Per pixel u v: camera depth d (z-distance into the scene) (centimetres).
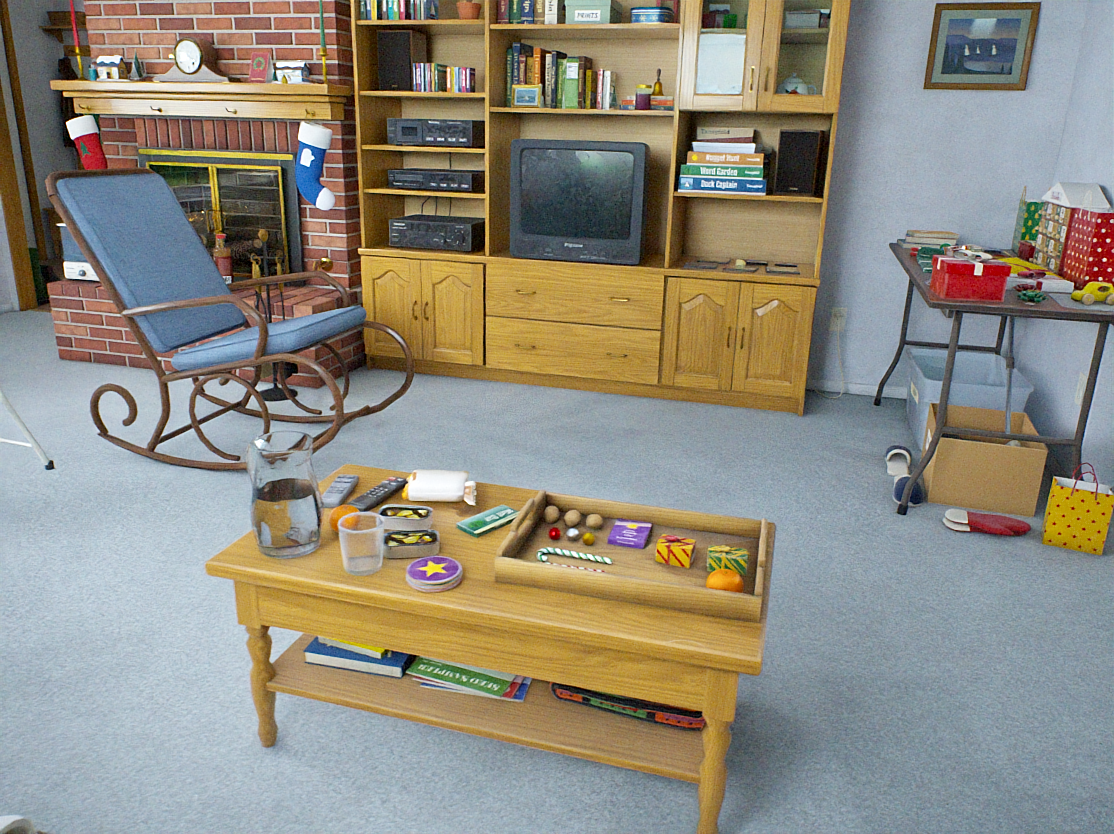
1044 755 175.8
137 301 300.2
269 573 153.2
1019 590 240.1
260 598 159.6
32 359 441.1
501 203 411.2
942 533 273.5
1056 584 243.9
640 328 392.3
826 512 286.5
